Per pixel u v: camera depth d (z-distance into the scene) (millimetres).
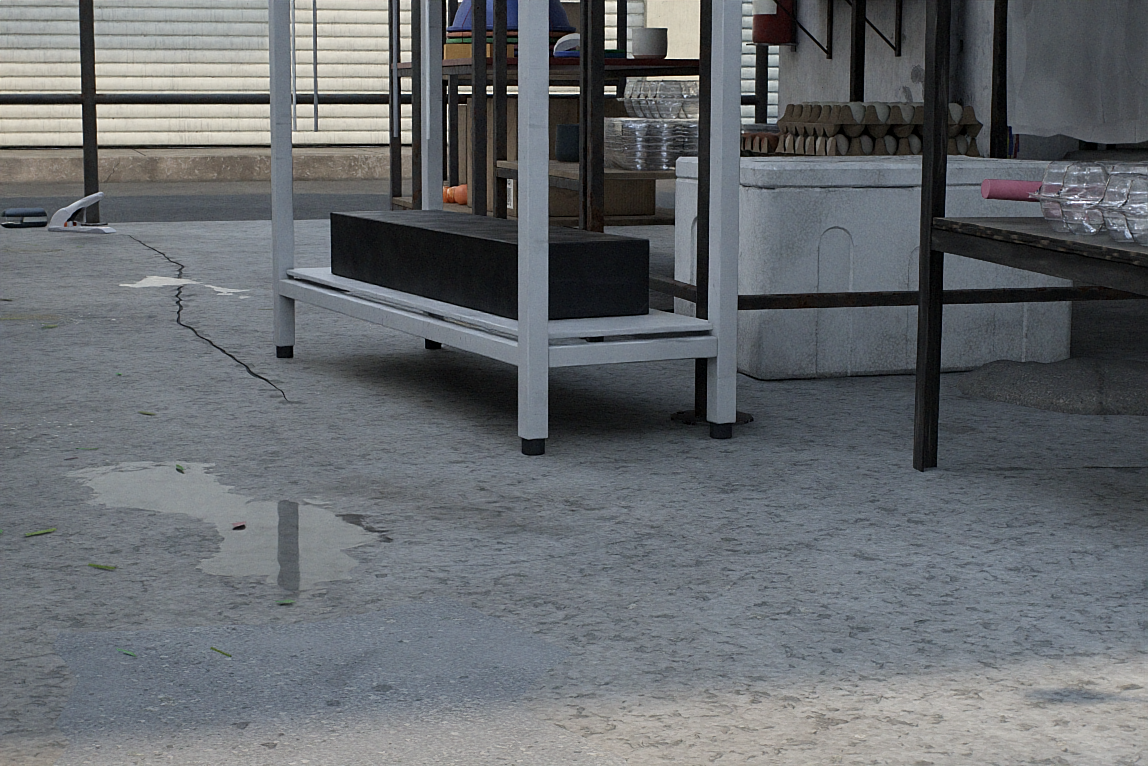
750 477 2271
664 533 1981
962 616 1668
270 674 1488
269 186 9238
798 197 2998
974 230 2132
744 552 1900
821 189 3011
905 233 3062
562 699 1437
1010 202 3111
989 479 2263
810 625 1639
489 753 1313
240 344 3448
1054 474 2293
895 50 6067
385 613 1666
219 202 7897
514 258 2527
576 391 2919
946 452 2432
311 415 2695
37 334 3581
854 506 2113
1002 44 3676
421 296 2829
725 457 2395
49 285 4486
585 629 1625
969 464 2354
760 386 2975
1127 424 2643
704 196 2612
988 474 2292
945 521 2040
